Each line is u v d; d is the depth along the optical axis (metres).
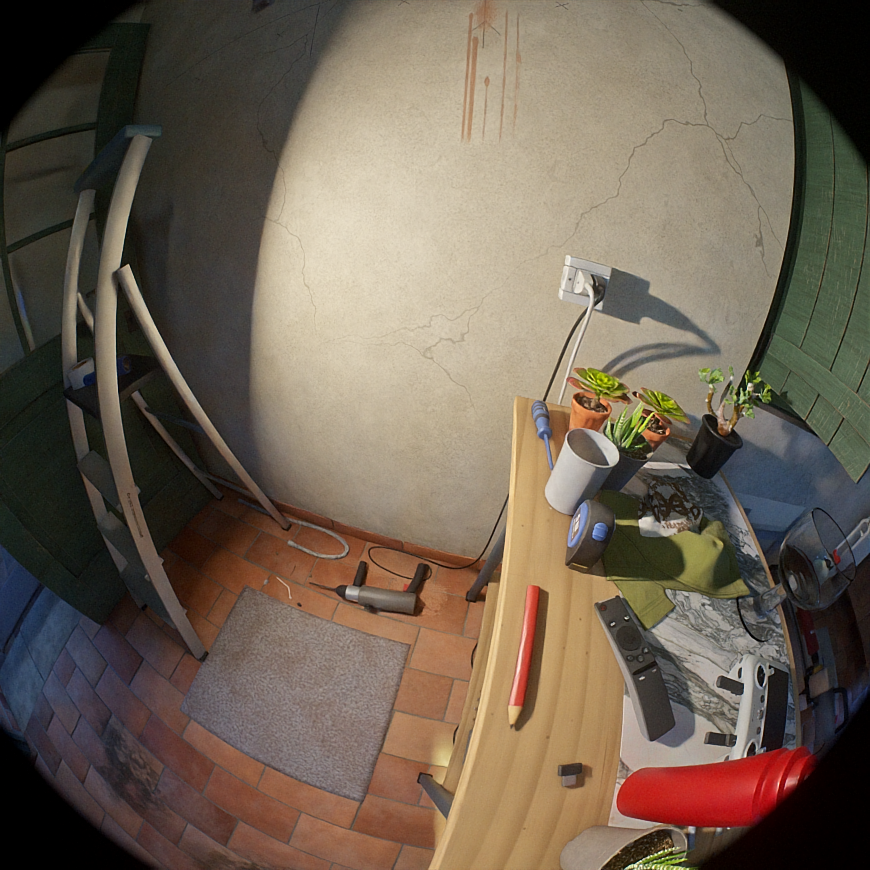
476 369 0.636
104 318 0.339
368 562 1.102
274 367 0.777
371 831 0.309
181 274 0.657
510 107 0.305
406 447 0.821
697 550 0.266
